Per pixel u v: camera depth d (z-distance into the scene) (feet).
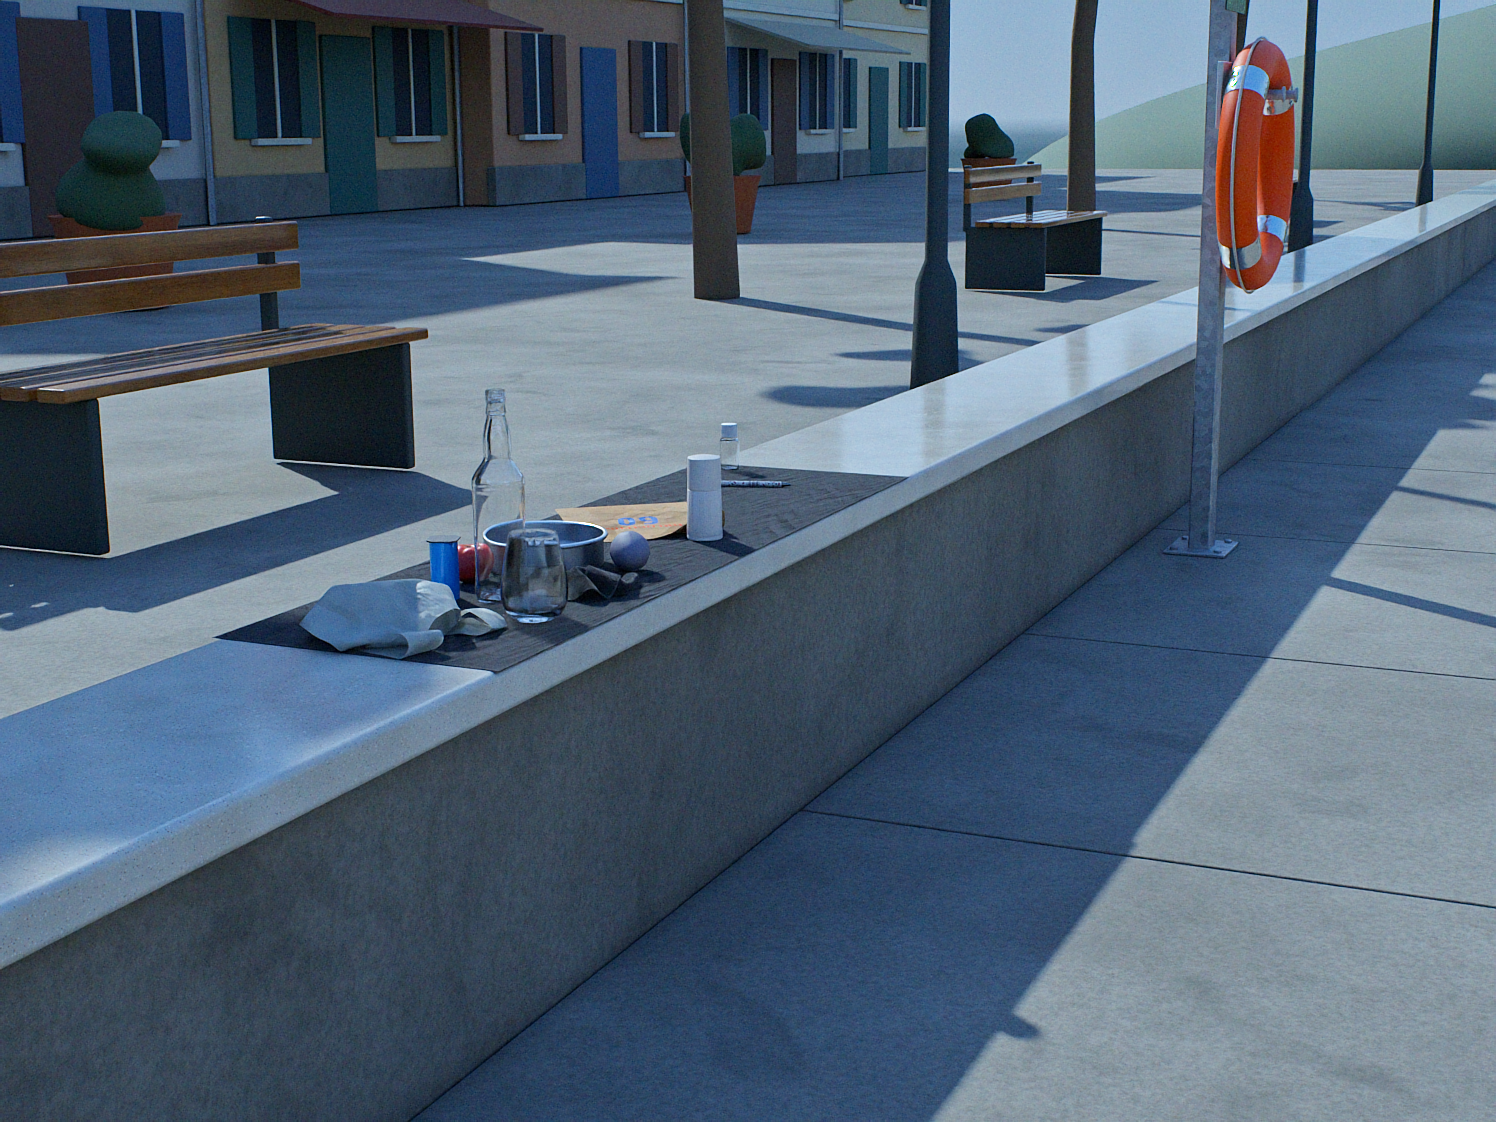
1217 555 18.164
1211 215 17.786
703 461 10.542
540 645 8.548
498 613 9.110
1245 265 17.206
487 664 8.255
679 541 10.643
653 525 11.049
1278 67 17.366
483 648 8.506
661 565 10.071
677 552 10.372
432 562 9.323
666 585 9.637
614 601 9.323
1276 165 18.317
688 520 10.655
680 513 11.381
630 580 9.509
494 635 8.720
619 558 9.827
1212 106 17.599
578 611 9.137
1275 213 18.285
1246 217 16.864
